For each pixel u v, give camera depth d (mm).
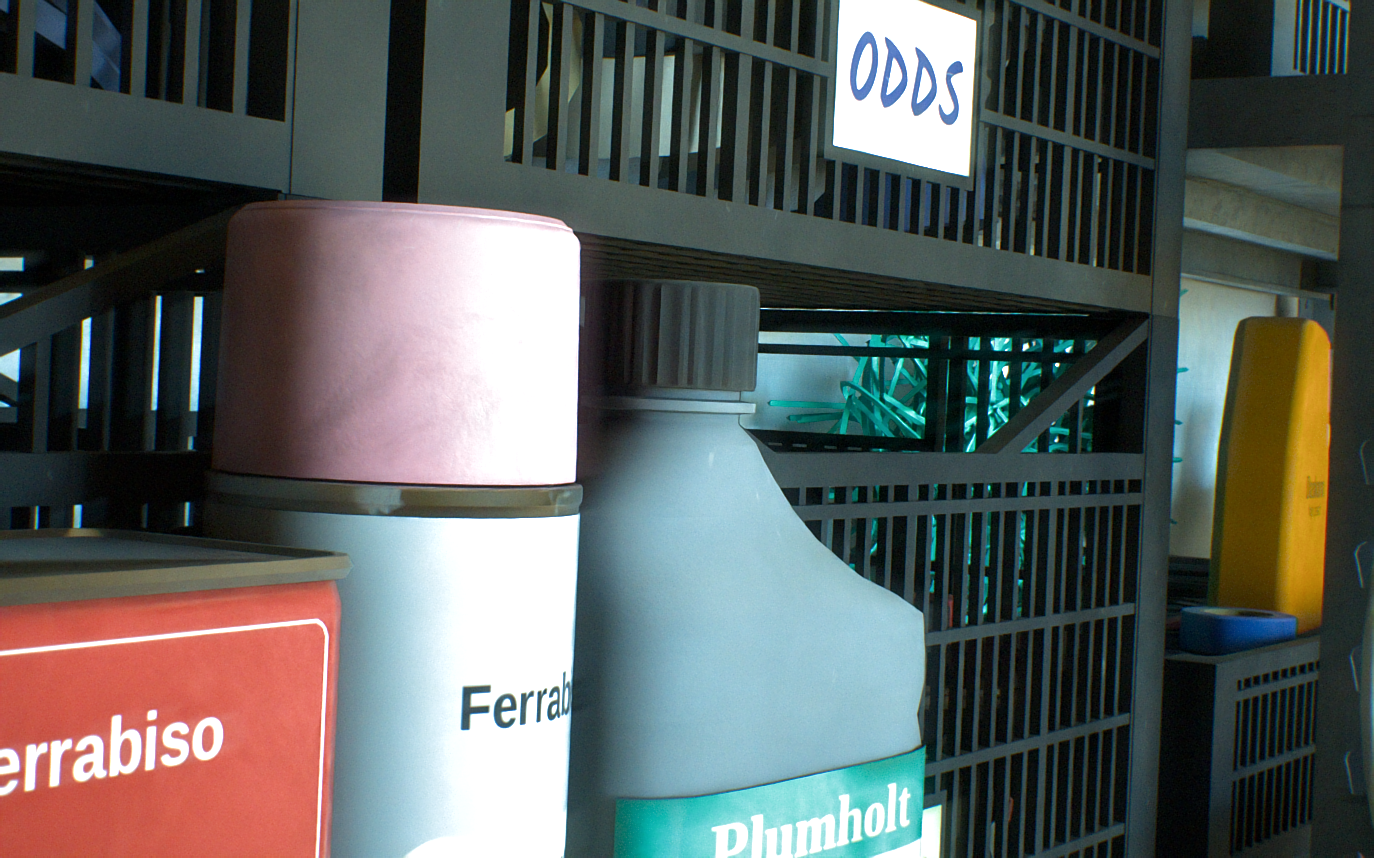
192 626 311
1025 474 700
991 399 1122
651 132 524
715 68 545
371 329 357
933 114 641
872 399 1038
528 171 481
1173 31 787
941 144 646
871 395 1038
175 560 325
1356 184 804
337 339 358
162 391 497
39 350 374
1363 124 803
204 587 311
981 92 668
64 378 484
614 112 515
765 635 439
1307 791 1031
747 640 435
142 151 390
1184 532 1683
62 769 291
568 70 495
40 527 379
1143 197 782
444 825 359
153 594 306
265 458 362
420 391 358
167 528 400
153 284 393
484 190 469
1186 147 802
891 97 619
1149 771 797
